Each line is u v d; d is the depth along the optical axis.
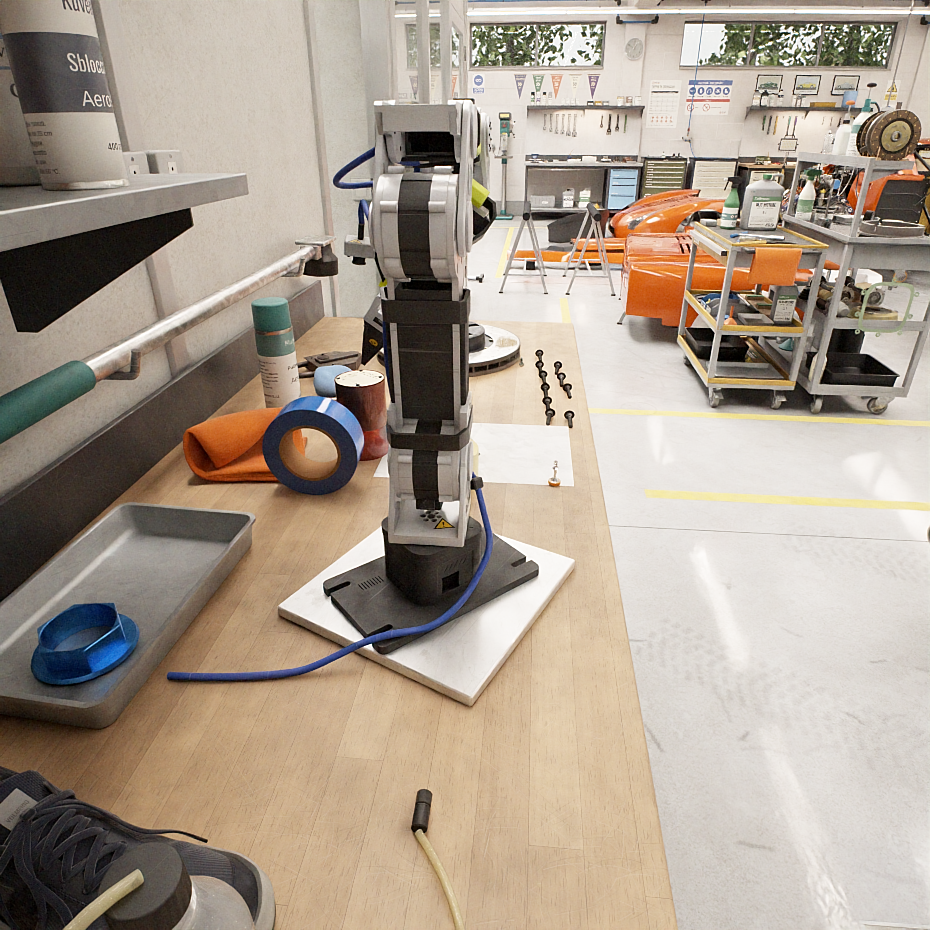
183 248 1.084
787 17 9.671
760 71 10.036
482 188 0.691
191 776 0.508
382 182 0.505
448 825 0.473
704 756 1.552
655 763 1.536
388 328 0.580
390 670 0.610
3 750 0.528
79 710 0.521
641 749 0.531
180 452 1.024
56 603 0.691
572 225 8.405
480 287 6.184
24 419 0.645
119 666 0.610
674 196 9.190
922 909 1.232
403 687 0.592
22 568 0.724
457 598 0.669
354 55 2.486
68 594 0.705
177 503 0.884
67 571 0.714
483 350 1.396
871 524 2.466
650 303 4.403
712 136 10.530
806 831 1.379
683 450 3.041
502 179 10.903
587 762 0.520
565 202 10.694
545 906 0.422
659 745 1.581
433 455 0.611
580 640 0.646
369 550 0.762
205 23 1.113
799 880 1.287
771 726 1.629
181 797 0.492
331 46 2.479
